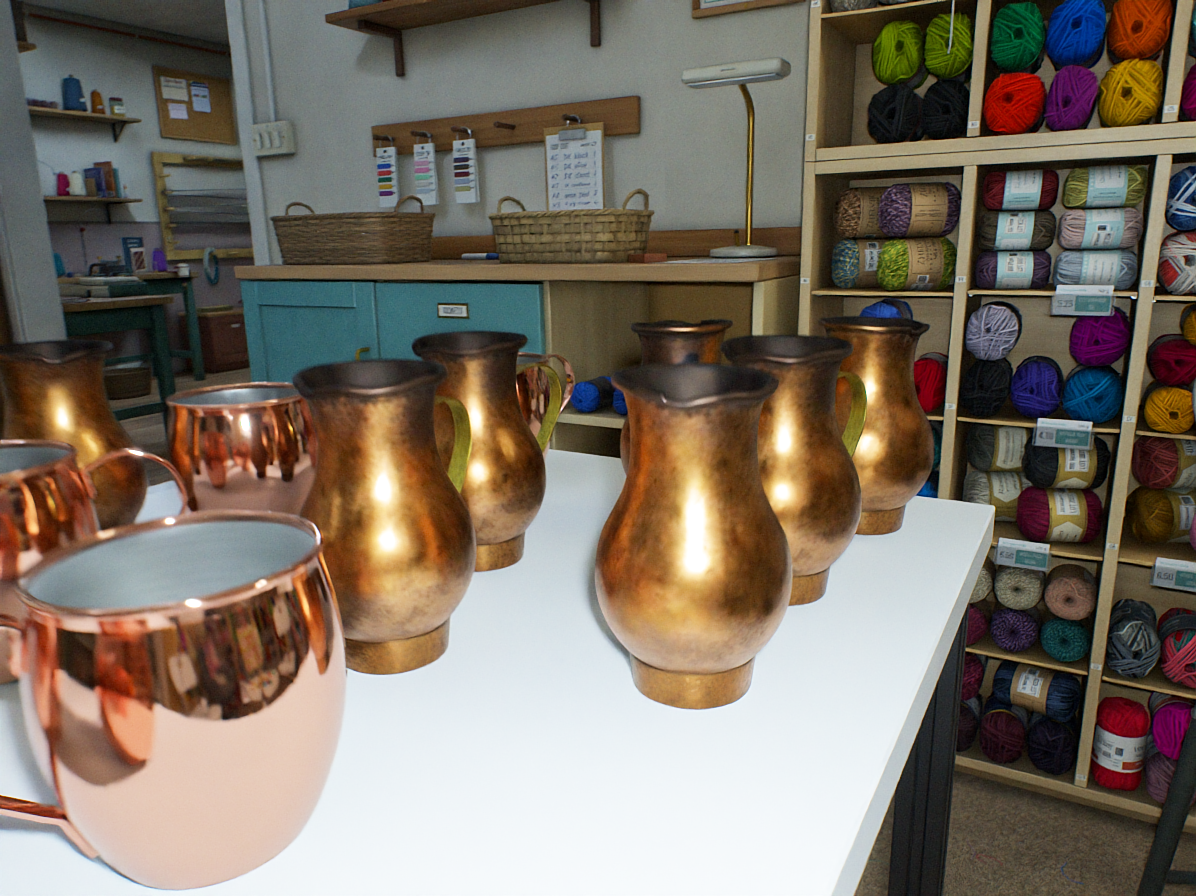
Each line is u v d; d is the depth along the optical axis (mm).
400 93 2244
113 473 516
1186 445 1293
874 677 382
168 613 230
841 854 274
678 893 259
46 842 288
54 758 239
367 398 358
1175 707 1316
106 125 5982
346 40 2296
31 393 496
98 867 275
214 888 265
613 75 1934
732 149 1834
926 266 1358
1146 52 1162
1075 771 1402
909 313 1463
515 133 2074
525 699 370
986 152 1264
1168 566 1264
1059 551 1341
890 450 530
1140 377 1230
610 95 1948
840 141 1510
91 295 4160
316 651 263
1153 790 1340
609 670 393
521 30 2026
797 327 1607
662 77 1877
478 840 284
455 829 289
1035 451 1342
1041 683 1415
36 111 5445
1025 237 1291
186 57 6444
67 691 232
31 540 376
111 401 5440
